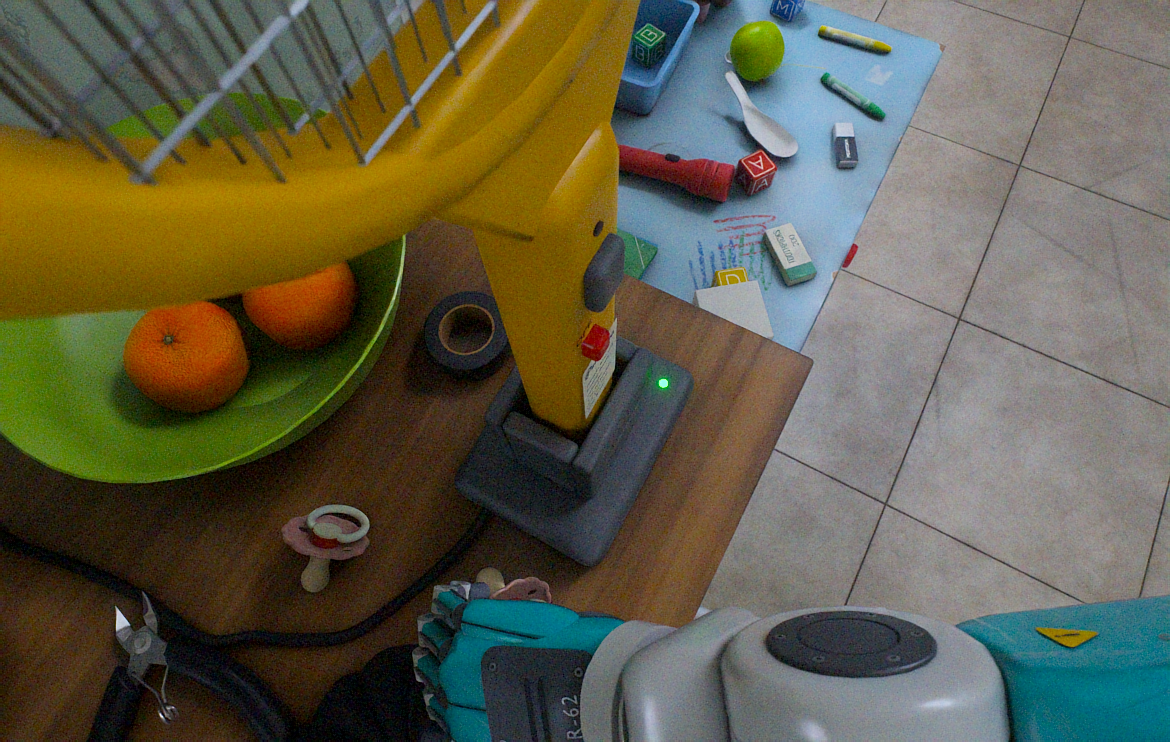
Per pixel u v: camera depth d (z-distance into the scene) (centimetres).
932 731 11.8
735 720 14.2
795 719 12.6
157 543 35.8
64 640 34.2
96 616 34.6
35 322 35.9
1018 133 135.6
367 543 33.8
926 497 110.0
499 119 10.5
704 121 84.0
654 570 33.7
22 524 36.6
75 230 5.2
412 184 9.1
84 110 5.2
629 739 16.8
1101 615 15.3
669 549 34.0
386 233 9.1
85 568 35.0
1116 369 116.0
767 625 16.3
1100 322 119.4
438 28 10.0
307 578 33.2
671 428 34.9
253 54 6.3
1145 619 14.8
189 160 7.1
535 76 11.0
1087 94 138.2
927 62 85.4
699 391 37.1
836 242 76.5
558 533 32.5
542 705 19.7
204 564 35.2
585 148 14.5
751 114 82.2
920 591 104.7
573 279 16.7
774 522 110.0
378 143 8.7
